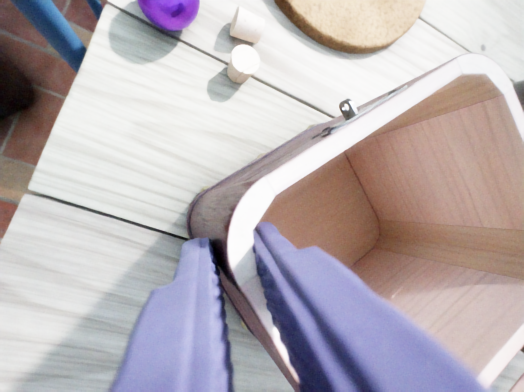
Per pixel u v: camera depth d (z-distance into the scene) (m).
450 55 0.304
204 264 0.082
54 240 0.186
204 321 0.054
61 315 0.186
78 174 0.191
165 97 0.210
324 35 0.243
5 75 0.656
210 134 0.220
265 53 0.236
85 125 0.193
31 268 0.181
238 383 0.222
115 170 0.198
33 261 0.182
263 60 0.236
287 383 0.235
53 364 0.184
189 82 0.216
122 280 0.198
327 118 0.254
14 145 0.809
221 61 0.227
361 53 0.267
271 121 0.236
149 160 0.205
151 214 0.205
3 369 0.176
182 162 0.213
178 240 0.211
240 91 0.229
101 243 0.194
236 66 0.205
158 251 0.206
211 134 0.220
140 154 0.204
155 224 0.206
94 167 0.194
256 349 0.227
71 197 0.189
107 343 0.194
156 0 0.177
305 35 0.249
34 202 0.183
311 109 0.249
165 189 0.208
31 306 0.181
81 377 0.189
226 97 0.225
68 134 0.190
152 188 0.206
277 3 0.239
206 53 0.223
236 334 0.222
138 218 0.202
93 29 0.880
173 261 0.209
